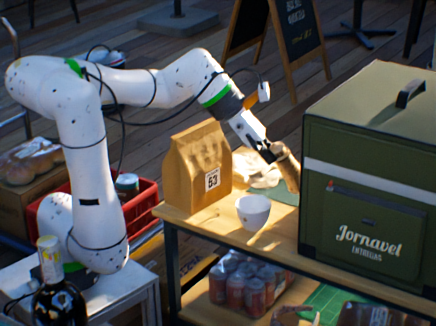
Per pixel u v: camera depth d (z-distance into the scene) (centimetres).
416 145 167.6
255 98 201.9
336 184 184.8
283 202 225.2
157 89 200.3
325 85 448.0
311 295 246.0
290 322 234.8
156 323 215.3
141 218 280.2
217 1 608.5
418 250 175.6
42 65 170.1
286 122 403.3
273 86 447.7
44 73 167.1
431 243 176.0
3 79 468.0
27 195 272.9
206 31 541.0
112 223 178.4
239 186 234.4
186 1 610.3
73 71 171.6
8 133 399.2
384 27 542.9
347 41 516.8
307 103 424.9
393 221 175.5
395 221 175.2
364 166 177.9
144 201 278.5
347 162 180.3
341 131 177.6
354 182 181.4
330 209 184.7
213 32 538.7
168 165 217.9
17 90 172.2
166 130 397.9
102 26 557.4
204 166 217.6
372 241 181.3
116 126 403.2
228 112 200.1
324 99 187.9
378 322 219.0
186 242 276.5
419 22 502.0
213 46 512.3
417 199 173.2
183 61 197.6
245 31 444.0
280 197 227.8
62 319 99.9
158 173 356.5
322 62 481.6
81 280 201.7
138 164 364.8
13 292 202.4
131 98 196.5
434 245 175.7
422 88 191.5
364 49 502.2
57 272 99.1
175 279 233.8
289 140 384.3
